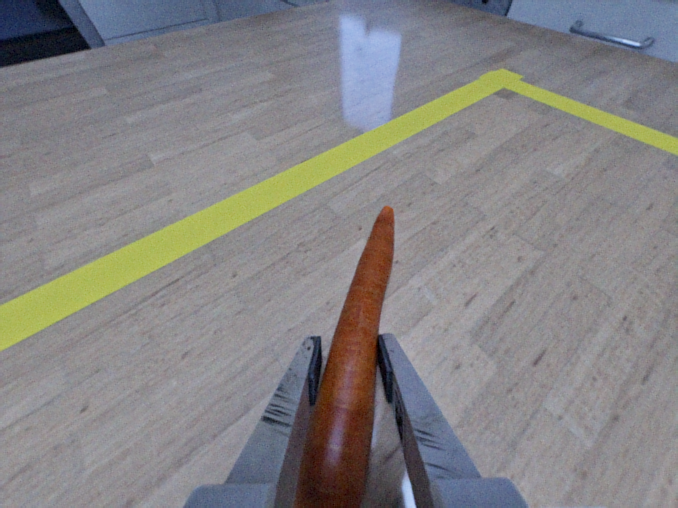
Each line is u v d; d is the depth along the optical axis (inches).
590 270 6.76
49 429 4.75
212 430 4.76
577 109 11.50
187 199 8.16
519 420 4.88
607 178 8.86
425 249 7.11
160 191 8.36
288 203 8.09
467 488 2.00
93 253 6.97
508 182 8.71
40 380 5.21
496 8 24.10
